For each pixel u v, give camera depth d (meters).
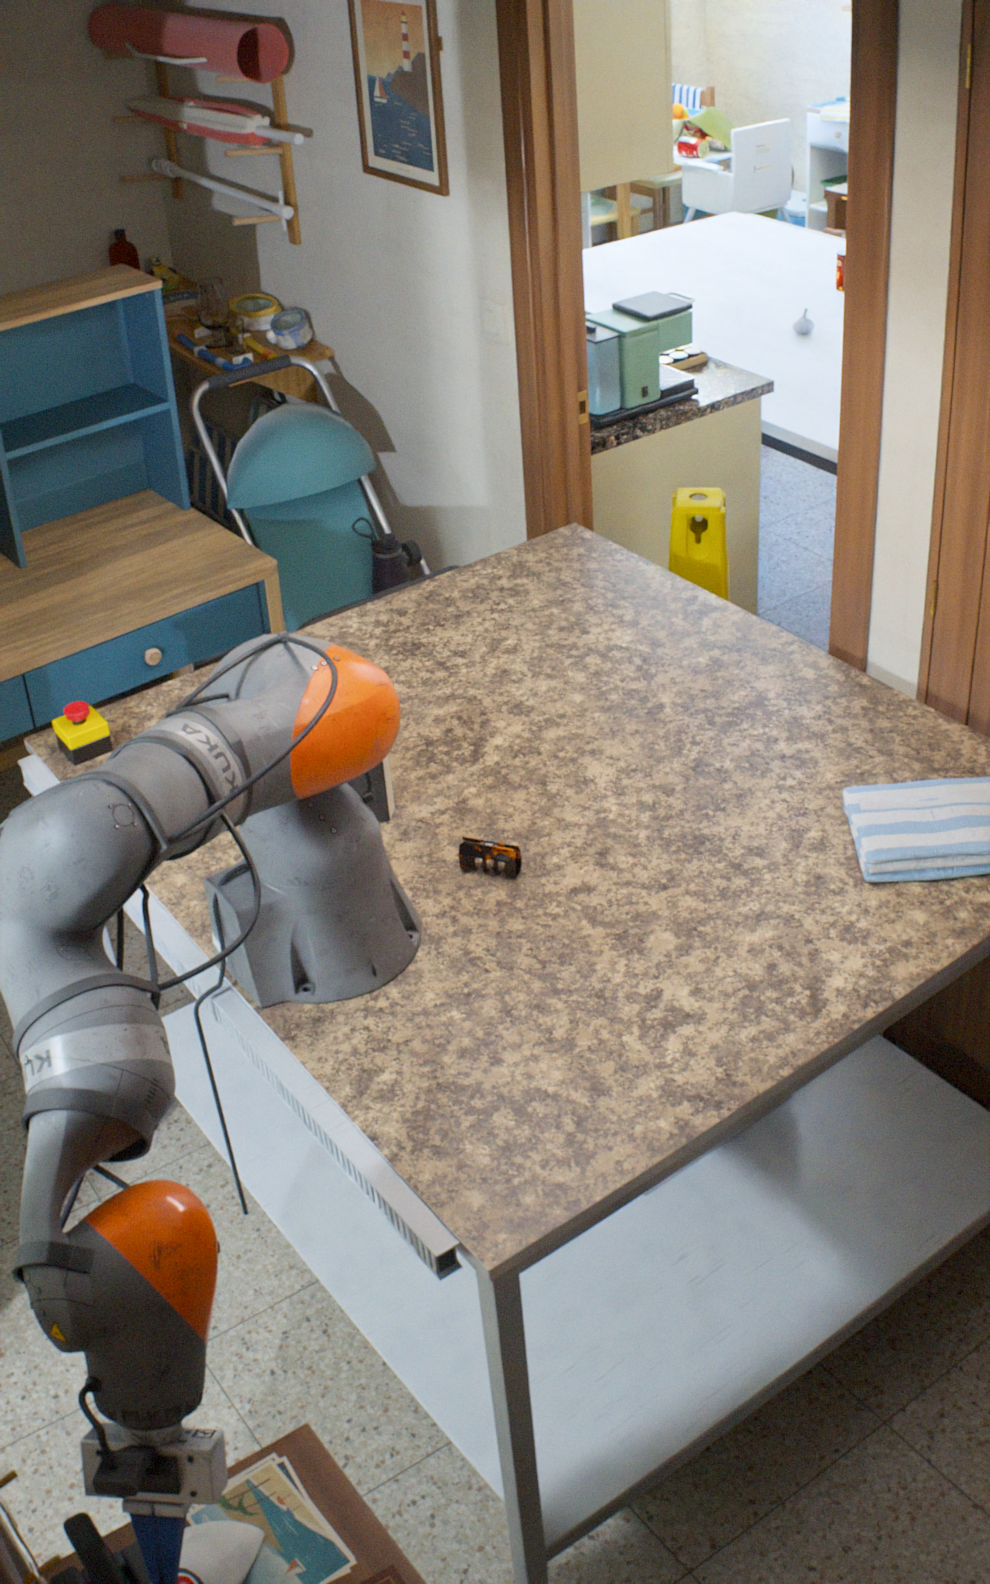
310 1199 2.422
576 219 3.009
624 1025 1.813
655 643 2.588
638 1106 1.699
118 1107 1.273
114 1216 1.236
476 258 3.186
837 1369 2.320
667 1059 1.760
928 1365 2.310
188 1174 2.760
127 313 3.420
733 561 3.781
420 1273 2.284
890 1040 2.889
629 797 2.214
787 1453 2.194
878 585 2.512
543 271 3.009
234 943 1.441
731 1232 2.317
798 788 2.207
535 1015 1.837
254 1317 2.475
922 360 2.270
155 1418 1.204
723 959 1.903
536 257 3.000
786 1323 2.160
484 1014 1.844
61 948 1.396
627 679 2.494
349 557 3.659
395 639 2.651
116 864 1.374
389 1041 1.812
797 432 3.730
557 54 2.822
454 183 3.160
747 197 6.234
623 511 3.495
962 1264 2.478
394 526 3.905
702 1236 2.315
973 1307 2.399
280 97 3.632
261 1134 2.551
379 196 3.430
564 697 2.458
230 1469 1.424
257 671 1.739
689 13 7.476
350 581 3.652
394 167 3.319
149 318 3.338
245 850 1.517
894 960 1.878
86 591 3.197
